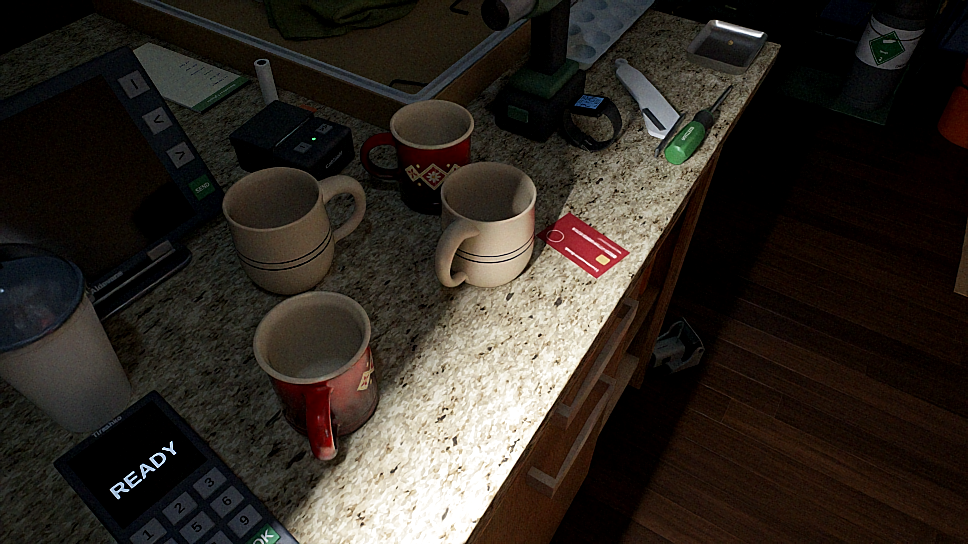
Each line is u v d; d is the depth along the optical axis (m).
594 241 0.707
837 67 2.714
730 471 1.509
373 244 0.702
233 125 0.845
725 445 1.553
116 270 0.633
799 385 1.668
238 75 0.917
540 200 0.752
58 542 0.488
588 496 1.466
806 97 2.539
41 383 0.485
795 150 2.331
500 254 0.609
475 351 0.609
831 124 2.440
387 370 0.594
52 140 0.589
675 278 1.331
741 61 0.955
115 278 0.633
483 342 0.616
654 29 1.027
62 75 0.593
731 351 1.738
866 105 2.474
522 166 0.794
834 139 2.377
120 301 0.635
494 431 0.554
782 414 1.611
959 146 2.355
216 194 0.698
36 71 0.929
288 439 0.547
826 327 1.795
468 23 1.027
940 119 2.417
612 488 1.479
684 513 1.442
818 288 1.891
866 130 2.416
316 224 0.602
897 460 1.531
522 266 0.640
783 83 2.606
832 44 2.576
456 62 0.868
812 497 1.469
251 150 0.748
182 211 0.673
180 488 0.463
